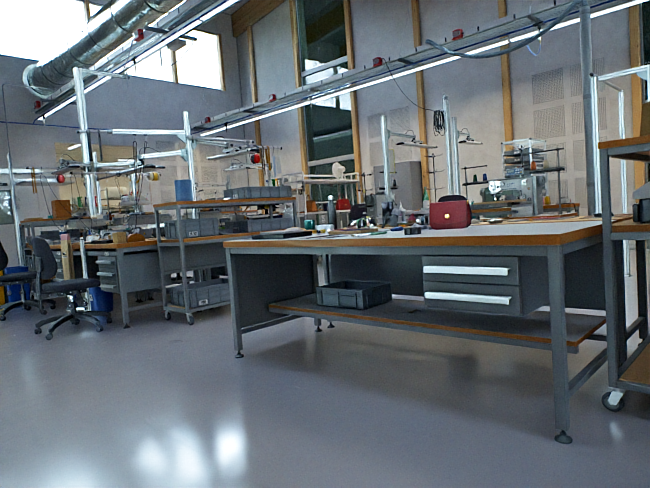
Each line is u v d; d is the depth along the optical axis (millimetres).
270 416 2159
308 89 8868
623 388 1898
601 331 3107
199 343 3561
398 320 2544
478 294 1913
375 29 10221
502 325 2279
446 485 1529
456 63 9030
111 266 4369
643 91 7067
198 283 4729
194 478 1682
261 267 3276
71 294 4281
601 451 1663
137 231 5332
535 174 7398
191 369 2941
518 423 1916
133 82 11328
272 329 3835
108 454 1909
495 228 2290
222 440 1957
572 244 1799
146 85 11558
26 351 3706
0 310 5858
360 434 1921
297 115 12091
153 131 4652
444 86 9243
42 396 2649
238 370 2853
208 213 5232
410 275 3208
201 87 12647
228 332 3843
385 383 2463
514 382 2349
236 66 13464
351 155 10996
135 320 4624
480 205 6140
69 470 1803
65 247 4723
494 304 1873
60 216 6411
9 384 2908
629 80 7165
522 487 1488
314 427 2015
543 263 1978
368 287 3184
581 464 1591
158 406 2377
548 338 2017
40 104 9090
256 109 10254
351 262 3558
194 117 12486
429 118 9530
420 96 9516
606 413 1946
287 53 12131
